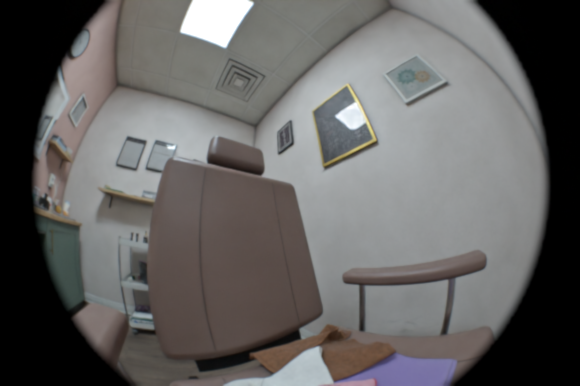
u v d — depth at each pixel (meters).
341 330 0.277
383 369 0.086
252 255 0.346
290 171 1.292
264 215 0.439
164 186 0.283
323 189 0.968
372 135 0.722
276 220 0.457
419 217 0.488
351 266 0.692
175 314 0.157
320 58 1.250
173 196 0.288
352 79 0.899
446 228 0.377
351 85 0.902
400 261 0.504
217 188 0.382
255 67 1.313
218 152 0.464
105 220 0.620
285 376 0.115
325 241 0.869
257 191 0.470
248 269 0.318
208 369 0.132
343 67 0.983
